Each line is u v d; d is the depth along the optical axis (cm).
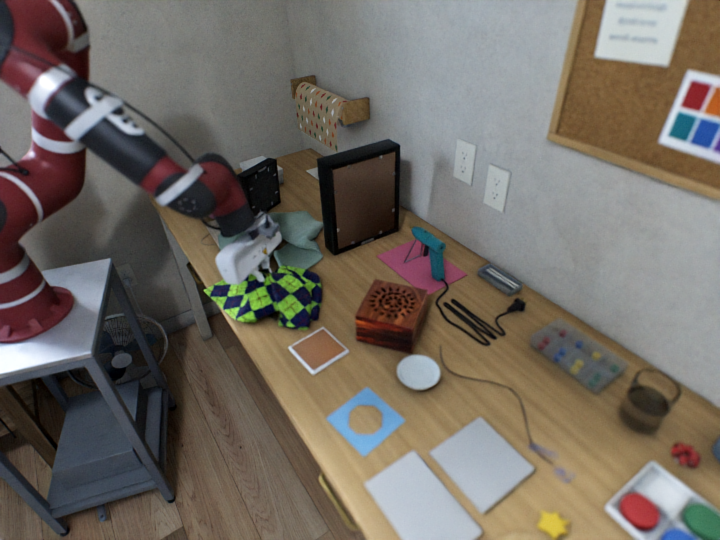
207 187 87.3
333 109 150.5
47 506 135.6
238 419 176.3
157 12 151.2
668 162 79.3
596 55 82.8
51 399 186.8
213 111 177.3
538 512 73.8
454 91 117.0
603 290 101.3
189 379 192.8
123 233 180.7
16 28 73.3
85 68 93.4
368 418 88.8
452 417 88.4
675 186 81.1
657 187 83.7
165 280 201.3
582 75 86.4
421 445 83.9
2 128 143.1
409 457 81.7
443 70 117.6
